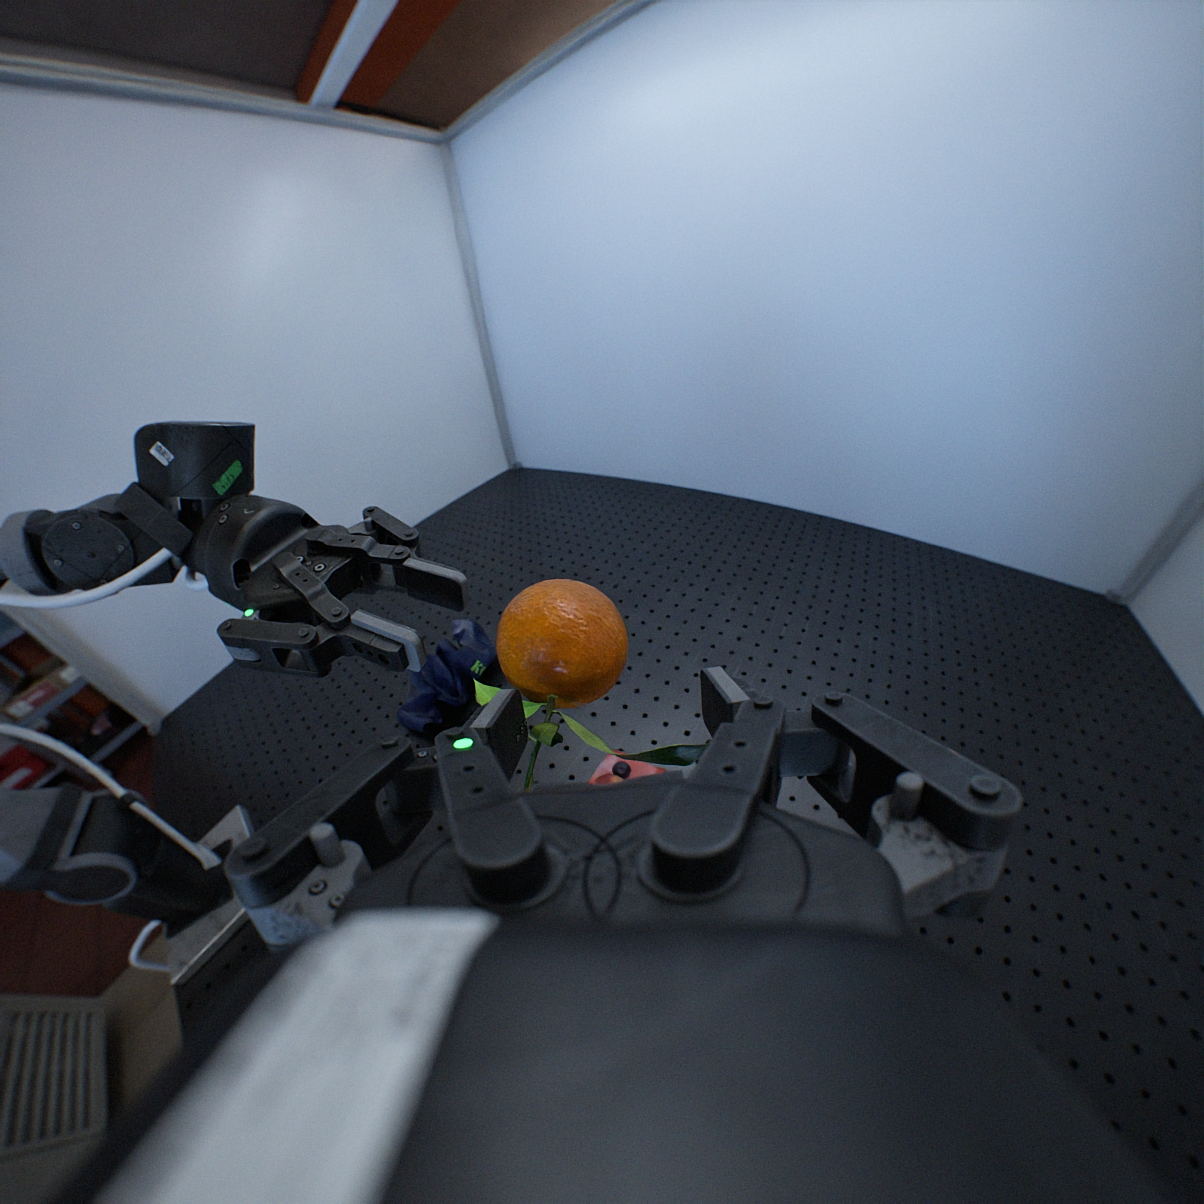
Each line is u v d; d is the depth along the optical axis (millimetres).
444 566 201
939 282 348
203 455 153
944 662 385
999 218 258
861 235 369
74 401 269
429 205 596
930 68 199
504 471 1095
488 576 666
